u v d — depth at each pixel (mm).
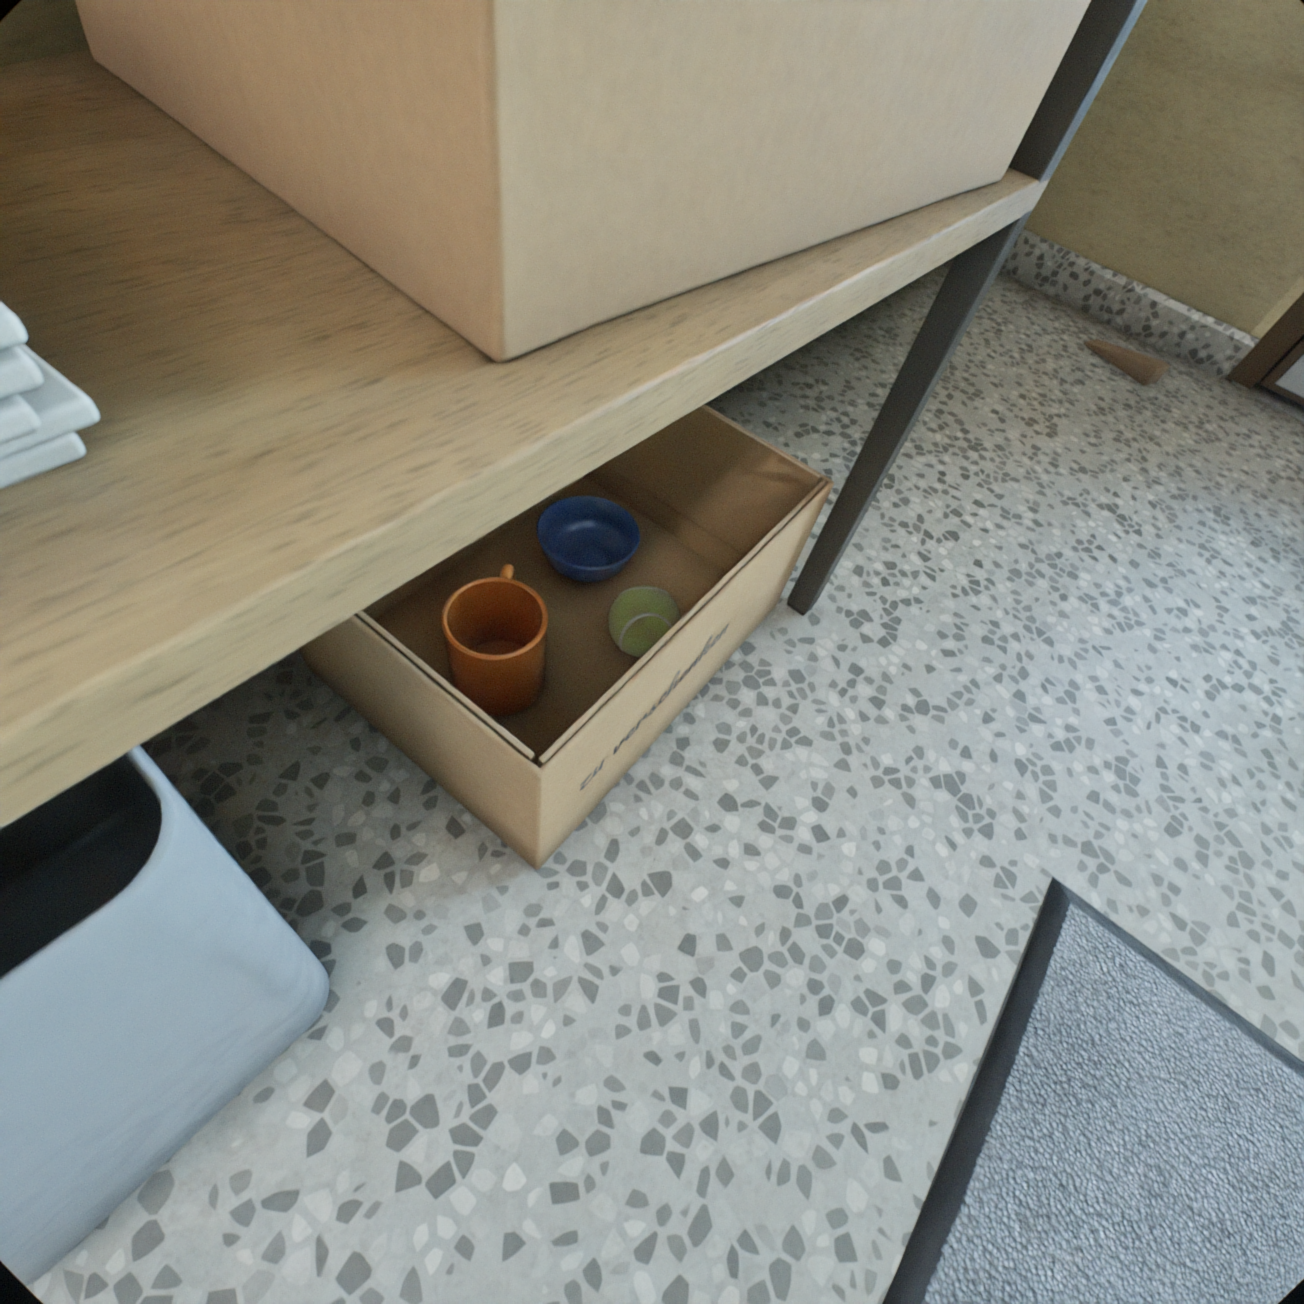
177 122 228
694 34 151
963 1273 386
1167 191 1132
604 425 174
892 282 277
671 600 583
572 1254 369
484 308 162
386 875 471
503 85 126
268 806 485
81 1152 263
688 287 211
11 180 188
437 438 152
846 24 185
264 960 288
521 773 369
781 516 601
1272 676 755
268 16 157
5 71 235
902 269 277
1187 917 556
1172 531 896
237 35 170
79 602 112
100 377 146
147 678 111
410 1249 359
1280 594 852
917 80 229
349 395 156
